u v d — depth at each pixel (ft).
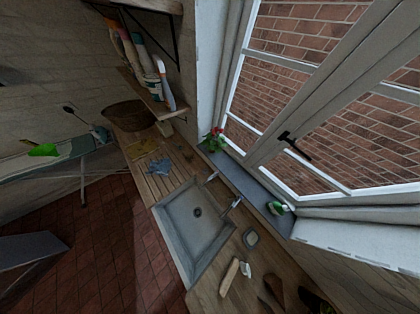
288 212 1.882
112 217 4.178
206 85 1.543
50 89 2.409
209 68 1.377
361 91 0.748
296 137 1.245
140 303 3.007
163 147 3.230
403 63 0.597
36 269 2.880
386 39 0.568
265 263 1.836
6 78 2.003
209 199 3.127
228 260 1.806
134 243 3.782
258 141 1.715
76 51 2.293
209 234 2.601
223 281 1.565
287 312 1.531
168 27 1.282
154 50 1.884
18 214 3.770
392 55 0.608
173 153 3.127
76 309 2.834
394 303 0.871
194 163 2.989
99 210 4.273
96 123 3.428
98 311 2.851
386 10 0.556
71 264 3.308
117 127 3.550
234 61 1.329
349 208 1.173
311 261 1.498
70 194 4.510
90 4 1.892
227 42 1.220
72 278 3.143
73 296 2.954
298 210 1.758
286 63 0.977
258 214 2.080
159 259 3.598
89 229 3.875
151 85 1.588
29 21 1.807
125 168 5.556
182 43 1.234
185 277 1.709
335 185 1.206
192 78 1.440
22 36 1.850
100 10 2.156
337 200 1.260
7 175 2.306
